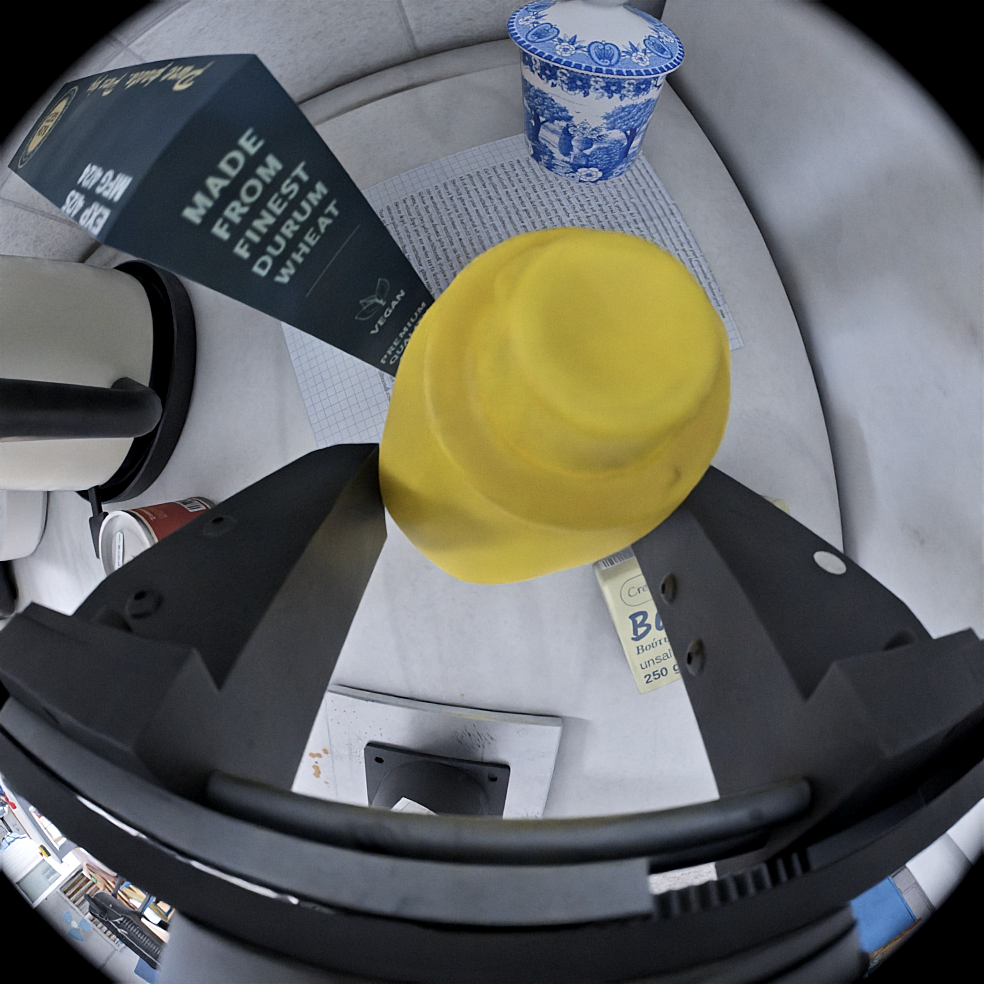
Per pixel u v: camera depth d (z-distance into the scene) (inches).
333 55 6.48
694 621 2.68
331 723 9.54
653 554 3.61
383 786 8.72
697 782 9.35
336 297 4.06
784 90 4.13
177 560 2.22
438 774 8.79
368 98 7.91
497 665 9.37
